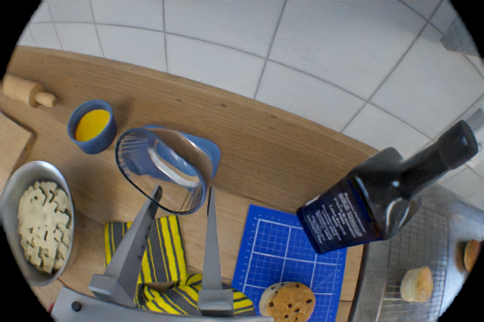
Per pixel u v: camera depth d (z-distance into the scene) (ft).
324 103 1.012
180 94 1.154
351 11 0.599
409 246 1.127
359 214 0.668
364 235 0.668
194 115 1.283
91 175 1.007
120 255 0.371
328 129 1.127
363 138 1.116
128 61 1.111
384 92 0.828
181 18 0.813
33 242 0.628
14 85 0.948
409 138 0.981
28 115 1.059
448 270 1.062
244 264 0.955
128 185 1.032
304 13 0.672
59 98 1.176
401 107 0.851
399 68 0.701
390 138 1.038
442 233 1.215
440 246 1.157
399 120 0.916
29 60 1.184
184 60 1.024
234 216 1.067
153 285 0.835
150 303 0.712
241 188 1.141
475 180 0.978
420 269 0.874
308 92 0.988
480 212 1.181
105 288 0.280
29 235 0.639
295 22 0.715
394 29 0.580
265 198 1.138
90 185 0.982
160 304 0.721
